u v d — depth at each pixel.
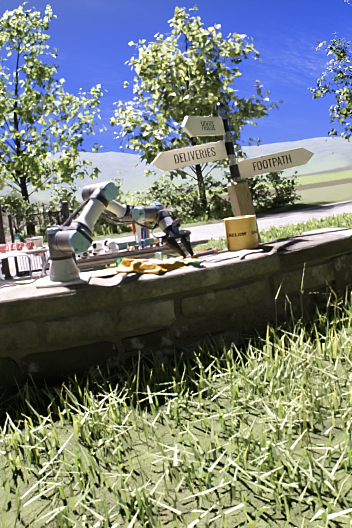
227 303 1.657
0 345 1.238
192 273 1.598
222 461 0.855
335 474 0.744
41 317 1.336
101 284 1.480
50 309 1.337
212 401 1.184
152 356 1.493
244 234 1.949
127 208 1.810
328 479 0.732
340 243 1.941
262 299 1.734
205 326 1.604
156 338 1.508
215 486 0.760
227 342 1.635
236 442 0.935
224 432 0.993
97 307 1.425
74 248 1.440
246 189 2.383
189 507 0.700
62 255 1.530
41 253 4.615
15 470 0.851
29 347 1.297
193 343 1.573
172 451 0.915
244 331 1.691
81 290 1.403
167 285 1.547
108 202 1.621
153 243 3.760
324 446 0.855
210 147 2.346
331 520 0.621
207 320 1.619
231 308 1.675
